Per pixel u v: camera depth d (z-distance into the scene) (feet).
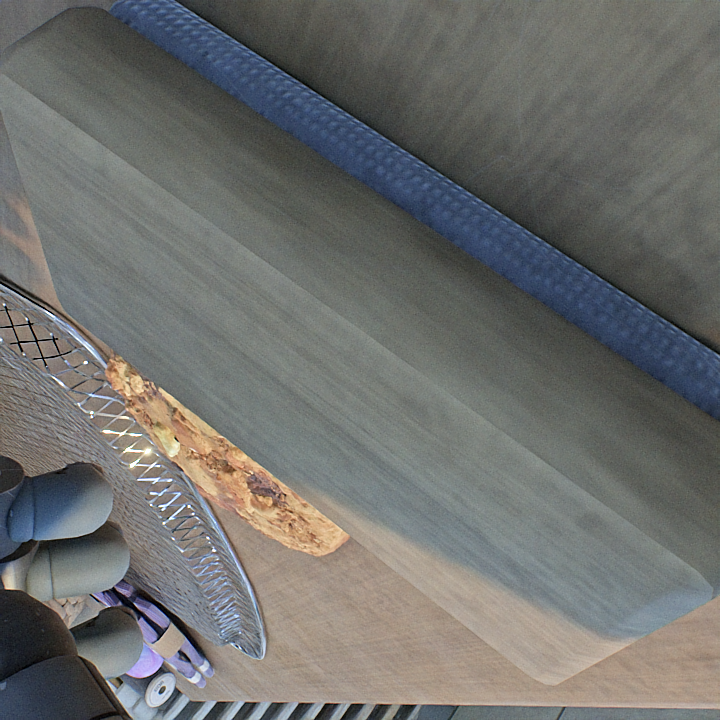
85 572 0.673
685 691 0.613
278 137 0.392
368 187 0.388
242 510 0.839
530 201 0.387
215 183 0.373
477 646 0.815
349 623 1.036
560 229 0.387
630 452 0.333
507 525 0.376
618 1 0.298
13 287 0.948
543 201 0.382
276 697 1.733
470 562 0.427
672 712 5.148
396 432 0.382
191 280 0.408
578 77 0.328
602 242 0.377
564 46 0.323
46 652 0.394
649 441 0.336
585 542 0.344
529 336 0.354
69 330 0.911
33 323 0.986
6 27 0.577
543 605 0.408
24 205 0.775
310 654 1.280
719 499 0.328
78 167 0.401
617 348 0.369
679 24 0.290
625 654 0.633
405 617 0.889
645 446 0.335
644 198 0.347
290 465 0.492
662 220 0.349
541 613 0.415
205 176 0.374
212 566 1.291
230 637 1.462
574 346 0.354
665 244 0.356
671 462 0.333
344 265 0.360
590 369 0.349
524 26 0.328
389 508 0.445
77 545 0.676
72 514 0.627
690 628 0.550
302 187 0.378
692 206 0.335
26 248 0.849
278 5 0.402
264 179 0.377
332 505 0.493
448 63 0.363
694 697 0.611
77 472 0.639
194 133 0.386
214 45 0.426
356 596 0.945
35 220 0.489
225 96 0.403
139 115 0.387
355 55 0.393
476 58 0.352
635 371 0.355
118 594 1.728
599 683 0.697
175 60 0.412
